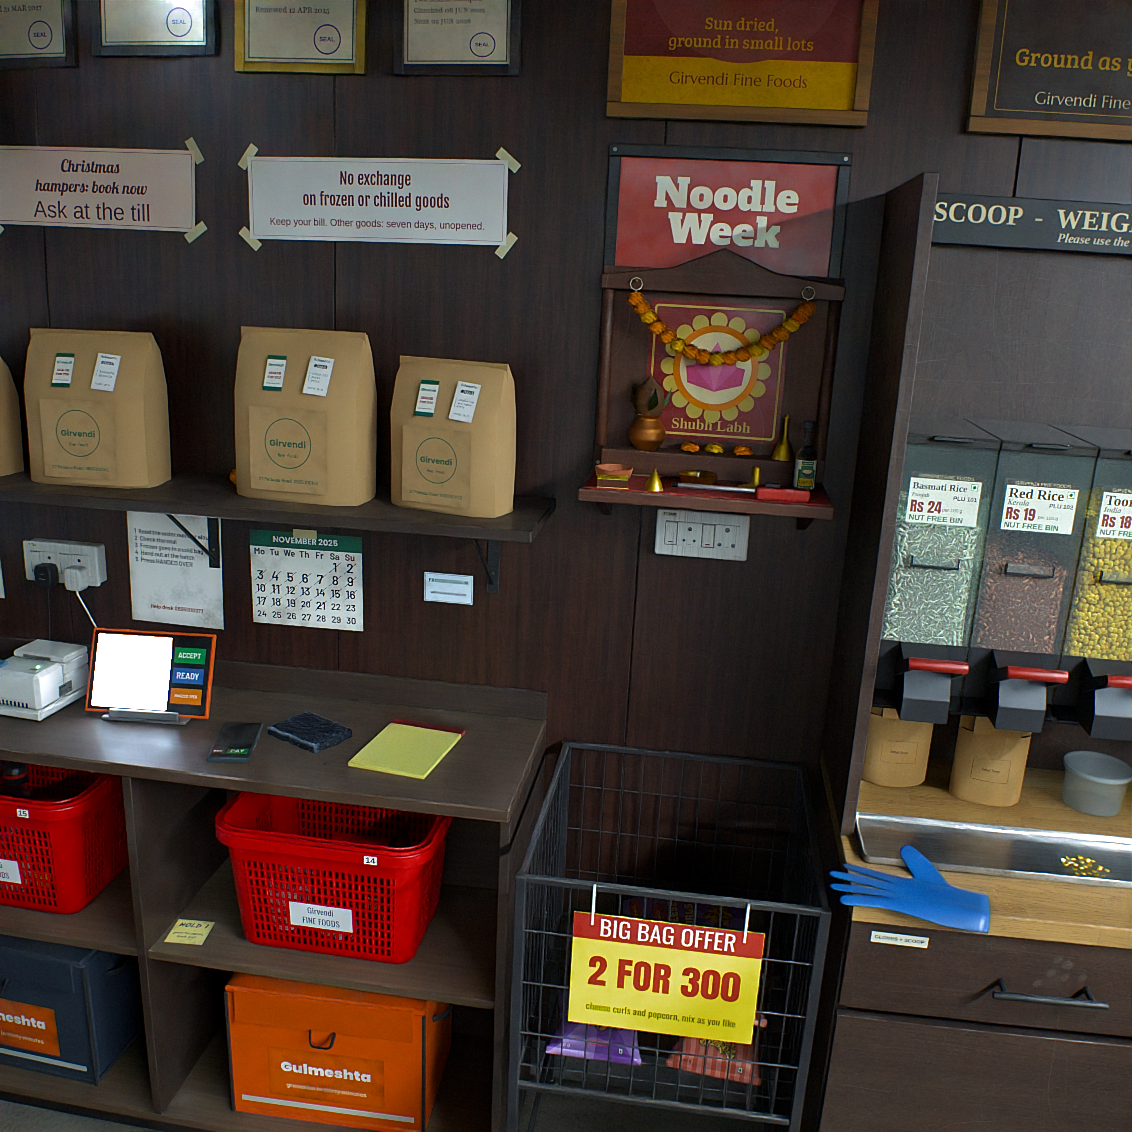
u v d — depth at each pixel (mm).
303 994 2018
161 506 1854
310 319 2014
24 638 2278
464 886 2273
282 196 1959
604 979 1681
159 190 1989
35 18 1926
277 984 2042
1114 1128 1607
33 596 2259
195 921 2095
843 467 1945
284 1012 2022
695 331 1905
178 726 2029
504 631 2124
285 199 1959
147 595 2215
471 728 2091
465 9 1820
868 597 1671
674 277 1852
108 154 1984
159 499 1870
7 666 2017
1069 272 1787
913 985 1589
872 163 1803
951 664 1563
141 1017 2315
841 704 1866
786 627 2039
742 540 1963
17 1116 2177
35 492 1884
